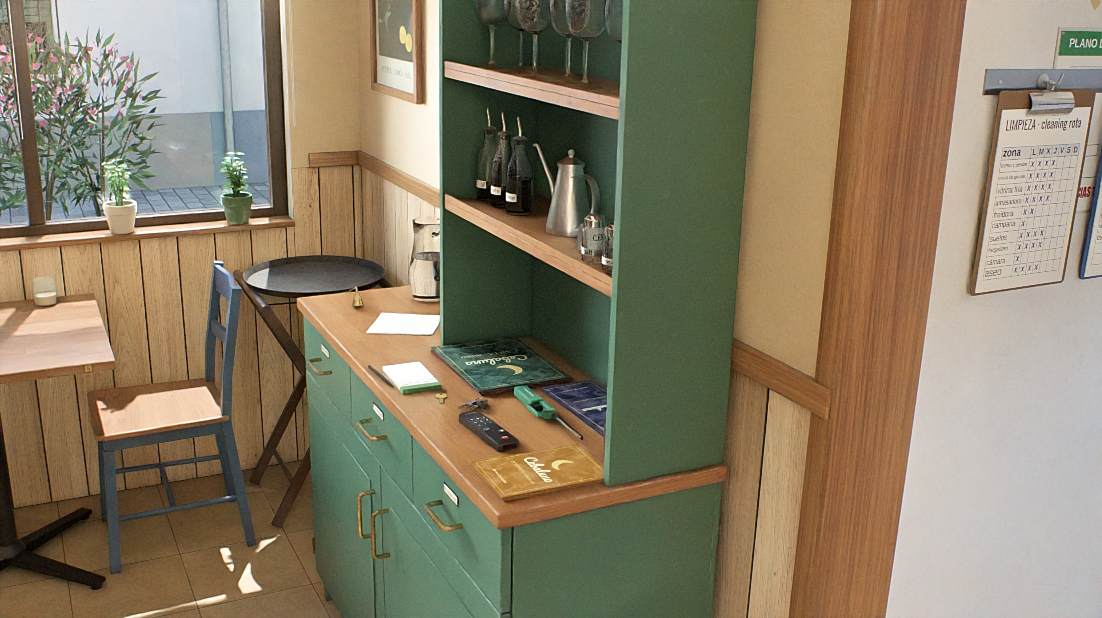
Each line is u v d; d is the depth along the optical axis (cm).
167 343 369.2
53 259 344.9
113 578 321.8
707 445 192.8
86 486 370.0
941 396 180.0
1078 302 189.8
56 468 363.6
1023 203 173.0
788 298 177.1
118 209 346.1
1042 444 196.5
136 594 314.0
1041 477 199.2
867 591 183.6
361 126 377.7
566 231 209.4
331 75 369.0
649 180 171.8
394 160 349.5
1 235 342.2
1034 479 198.4
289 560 335.4
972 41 161.1
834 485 172.5
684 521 195.4
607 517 187.1
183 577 323.8
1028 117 167.9
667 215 175.2
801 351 175.6
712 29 169.2
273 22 362.1
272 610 308.6
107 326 358.6
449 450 198.2
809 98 166.7
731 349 189.1
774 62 173.2
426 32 310.9
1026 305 183.5
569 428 205.9
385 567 244.1
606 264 184.2
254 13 884.4
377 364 240.5
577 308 238.3
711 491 196.3
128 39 846.5
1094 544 213.8
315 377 283.7
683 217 176.7
